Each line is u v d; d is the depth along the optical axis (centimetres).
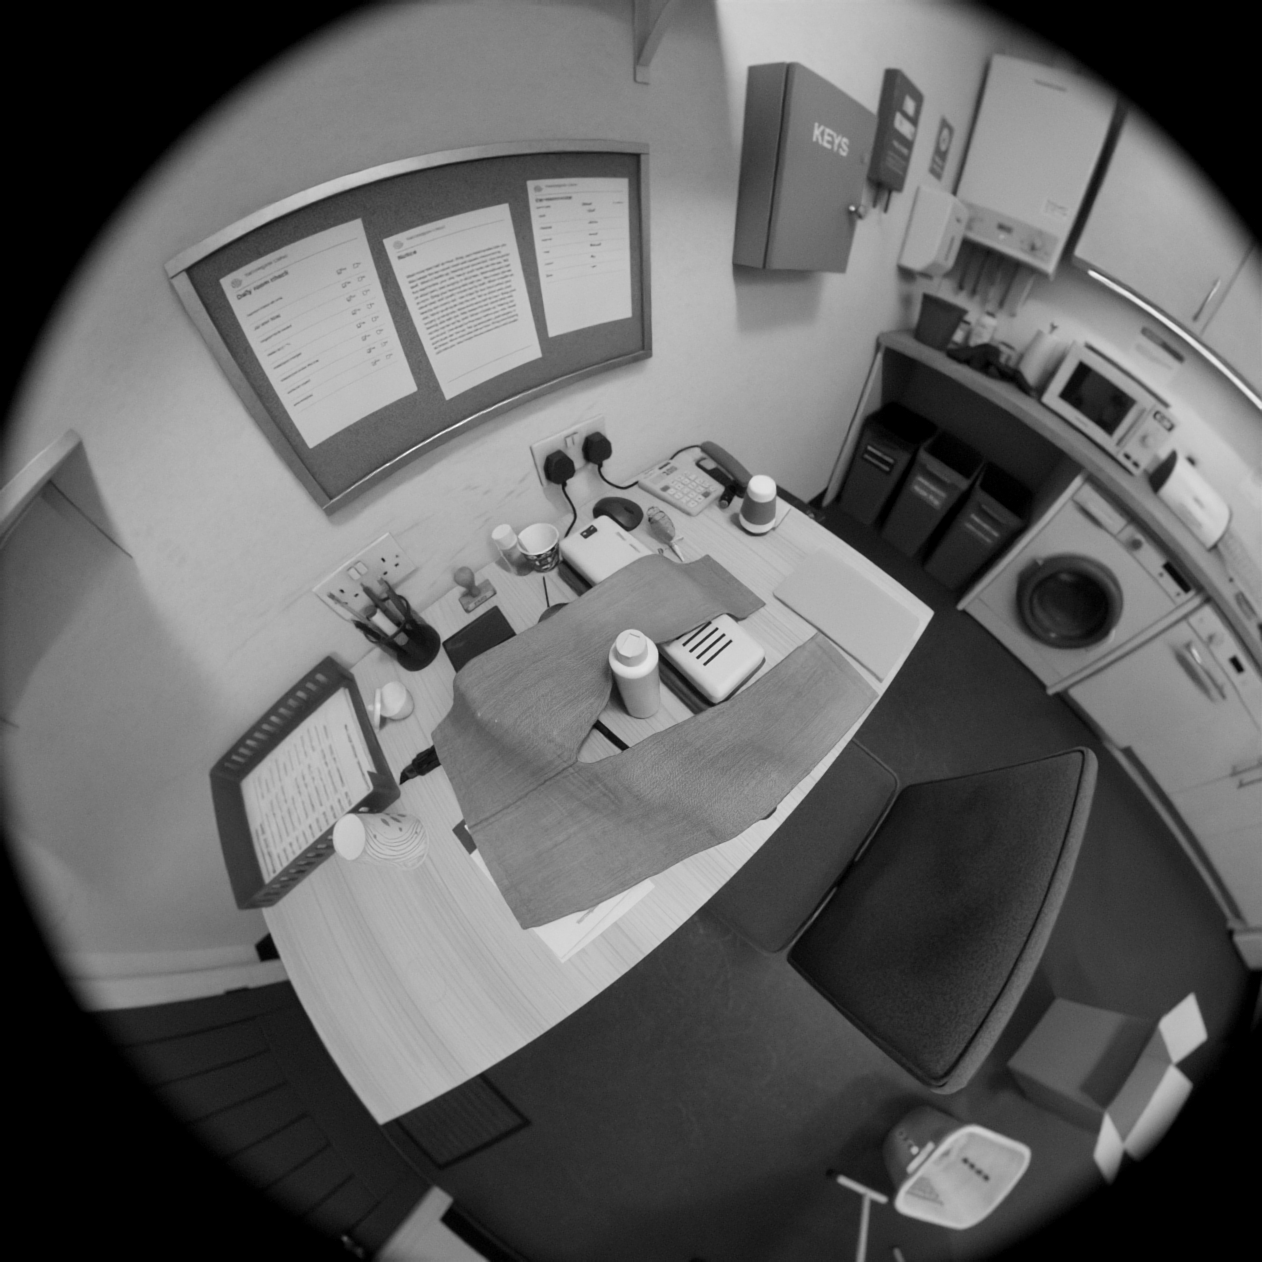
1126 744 94.1
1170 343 42.5
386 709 44.8
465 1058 24.2
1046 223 43.8
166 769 26.5
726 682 42.6
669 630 44.4
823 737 46.2
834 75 20.2
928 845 44.2
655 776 36.6
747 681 49.1
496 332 35.4
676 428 73.1
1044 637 113.0
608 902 36.1
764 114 23.7
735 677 43.1
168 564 20.1
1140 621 76.7
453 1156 39.1
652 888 37.2
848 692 49.5
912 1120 45.3
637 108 20.1
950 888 33.8
